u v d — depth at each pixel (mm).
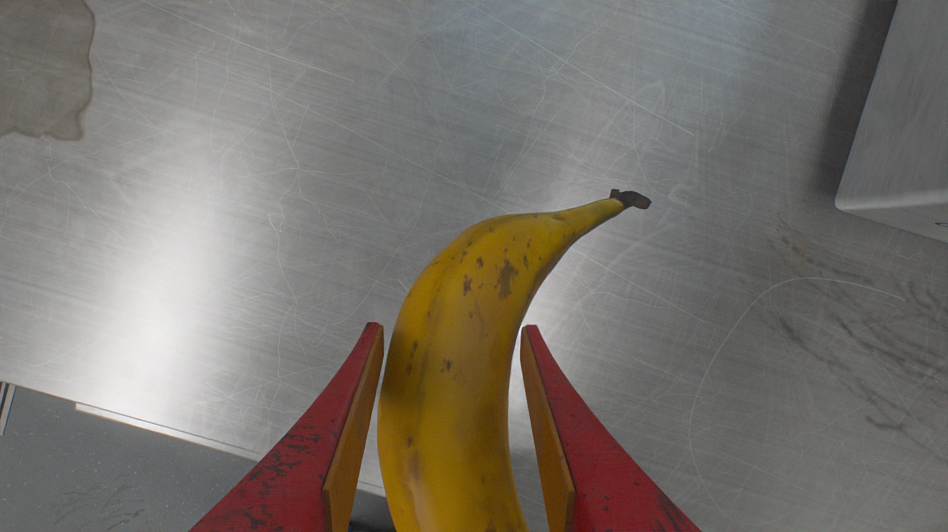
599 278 344
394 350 162
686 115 341
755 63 340
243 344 343
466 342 157
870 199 294
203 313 342
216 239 340
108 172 337
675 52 339
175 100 336
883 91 307
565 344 346
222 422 345
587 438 113
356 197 340
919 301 347
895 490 352
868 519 353
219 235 340
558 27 337
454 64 337
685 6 338
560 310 345
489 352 159
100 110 335
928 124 268
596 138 340
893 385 350
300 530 88
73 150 336
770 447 350
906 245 346
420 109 338
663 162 342
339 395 127
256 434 345
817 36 340
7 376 342
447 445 146
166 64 335
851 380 349
